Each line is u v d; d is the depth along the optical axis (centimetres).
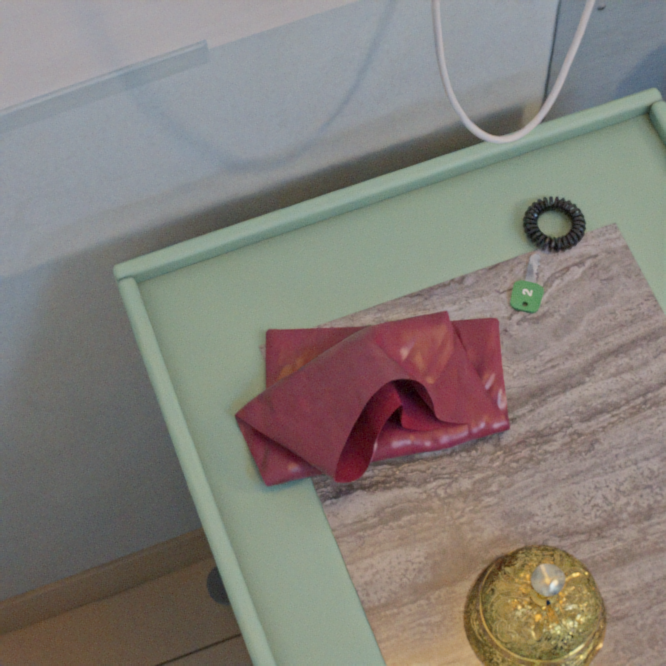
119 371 143.8
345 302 113.9
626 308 113.0
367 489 106.8
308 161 125.5
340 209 116.7
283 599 103.2
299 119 119.8
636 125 120.8
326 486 106.9
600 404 109.4
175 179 120.2
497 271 114.7
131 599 192.2
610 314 112.8
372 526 105.5
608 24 124.2
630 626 101.6
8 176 111.3
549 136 118.8
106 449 157.2
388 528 105.4
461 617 102.2
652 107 119.7
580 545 104.4
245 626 100.6
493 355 110.5
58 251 122.4
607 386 110.0
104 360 140.9
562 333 112.1
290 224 115.8
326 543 105.1
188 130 115.3
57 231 119.9
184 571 193.9
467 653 101.1
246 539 105.3
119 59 104.9
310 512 106.2
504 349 111.6
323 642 101.8
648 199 117.5
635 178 118.5
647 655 100.6
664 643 101.0
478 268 115.0
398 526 105.4
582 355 111.3
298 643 101.8
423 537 105.0
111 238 123.9
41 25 98.7
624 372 110.5
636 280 114.1
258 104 115.9
